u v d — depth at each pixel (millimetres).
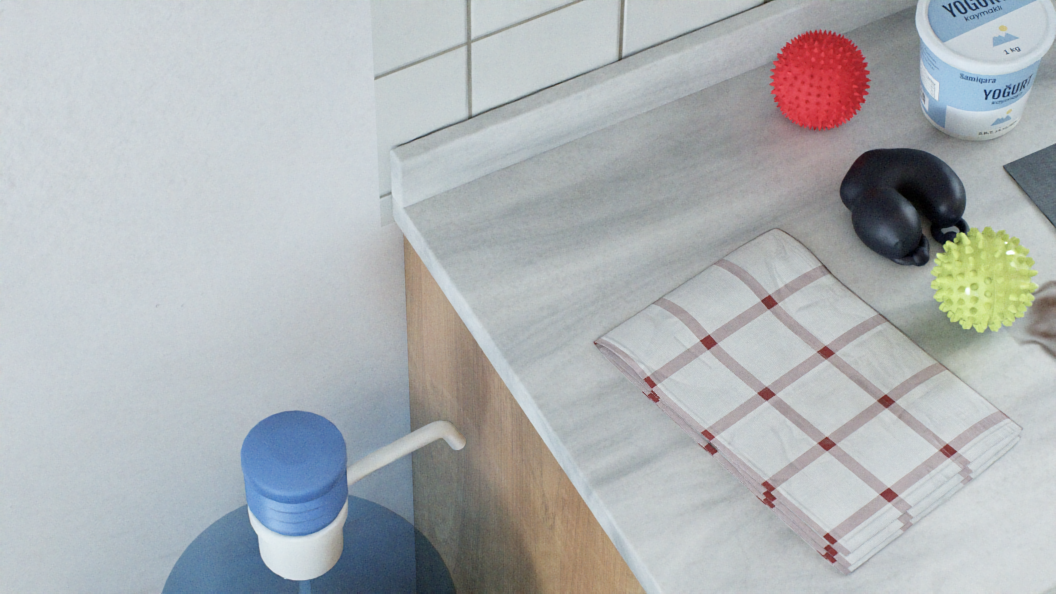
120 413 2692
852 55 2668
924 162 2629
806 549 2425
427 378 2809
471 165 2653
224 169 2529
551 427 2500
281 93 2497
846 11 2766
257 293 2668
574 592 2642
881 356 2541
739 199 2660
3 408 2607
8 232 2453
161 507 2822
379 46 2516
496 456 2702
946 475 2464
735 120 2720
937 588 2403
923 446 2482
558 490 2574
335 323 2755
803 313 2569
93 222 2495
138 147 2458
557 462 2547
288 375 2775
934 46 2626
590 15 2624
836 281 2594
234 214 2576
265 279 2660
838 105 2662
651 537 2431
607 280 2600
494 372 2613
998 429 2495
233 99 2473
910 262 2603
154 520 2831
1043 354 2554
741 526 2439
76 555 2810
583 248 2623
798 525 2433
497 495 2744
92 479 2740
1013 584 2406
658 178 2675
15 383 2591
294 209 2611
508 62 2614
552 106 2651
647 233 2634
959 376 2538
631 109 2710
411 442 2605
